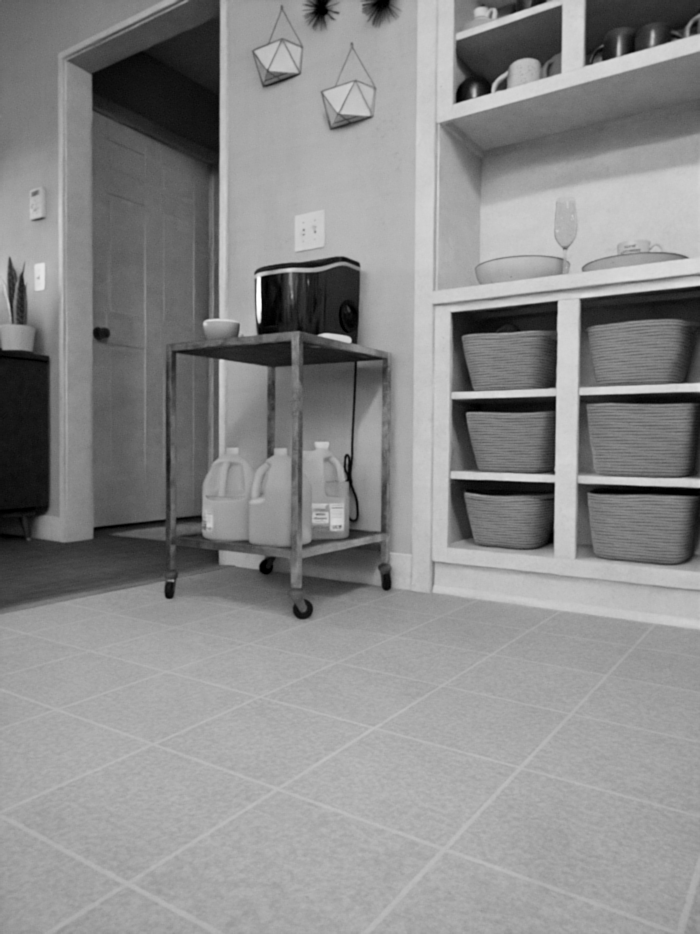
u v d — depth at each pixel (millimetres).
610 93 1876
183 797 854
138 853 737
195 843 756
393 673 1322
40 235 3080
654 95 1884
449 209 2071
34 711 1122
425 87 2008
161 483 3799
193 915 641
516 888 683
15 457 2929
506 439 1950
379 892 676
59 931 618
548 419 1917
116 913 643
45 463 3043
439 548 2026
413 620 1721
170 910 647
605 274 1739
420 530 2044
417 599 1955
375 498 2148
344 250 2194
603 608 1786
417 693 1217
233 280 2455
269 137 2353
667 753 987
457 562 1996
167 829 783
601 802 849
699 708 1157
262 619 1719
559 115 2003
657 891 680
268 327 1959
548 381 2027
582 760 962
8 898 662
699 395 1799
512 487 2214
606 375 1801
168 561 1941
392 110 2090
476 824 798
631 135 2001
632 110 1970
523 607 1868
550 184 2132
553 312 2082
